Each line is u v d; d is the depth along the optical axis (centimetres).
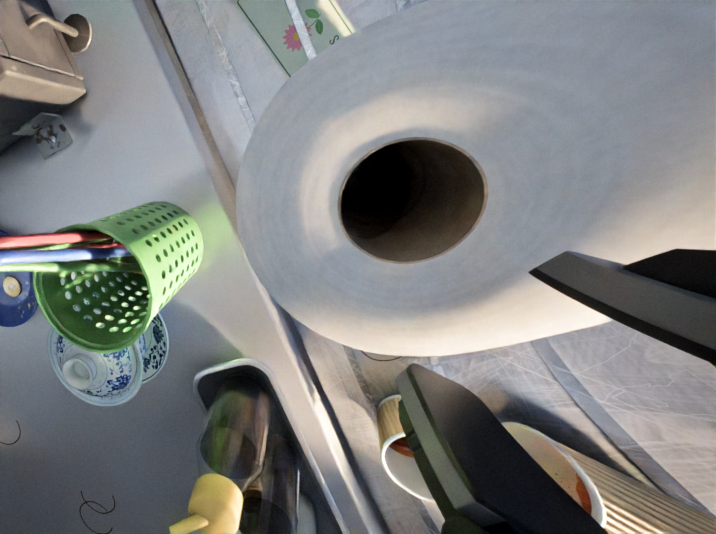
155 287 23.8
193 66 36.7
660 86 11.5
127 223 25.6
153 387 41.0
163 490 44.4
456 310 13.9
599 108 11.7
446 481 8.9
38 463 50.7
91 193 37.3
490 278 13.3
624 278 8.1
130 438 44.0
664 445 33.9
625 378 33.1
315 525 35.8
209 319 36.6
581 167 12.0
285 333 36.0
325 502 36.5
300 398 35.6
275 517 29.9
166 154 33.7
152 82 32.4
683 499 34.6
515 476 9.3
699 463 33.8
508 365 34.7
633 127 11.7
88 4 32.5
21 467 52.1
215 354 37.4
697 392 32.6
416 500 40.7
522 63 11.7
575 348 33.2
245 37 34.6
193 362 38.5
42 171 38.5
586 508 35.5
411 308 14.4
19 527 55.3
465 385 36.2
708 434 33.2
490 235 12.9
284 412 34.4
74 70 33.2
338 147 13.7
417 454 10.2
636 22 11.3
